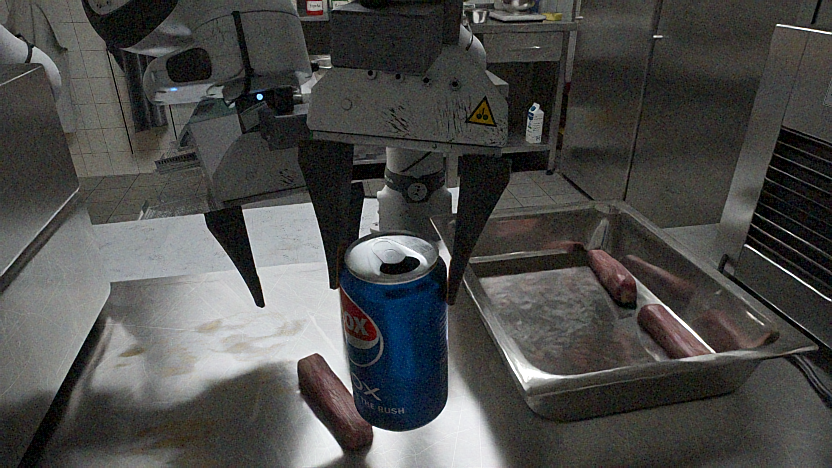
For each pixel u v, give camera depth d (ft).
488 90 0.938
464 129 0.948
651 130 8.064
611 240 2.402
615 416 1.593
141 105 10.352
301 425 1.563
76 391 1.684
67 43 10.158
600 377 1.428
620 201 2.418
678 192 7.589
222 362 1.801
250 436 1.528
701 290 1.909
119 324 1.983
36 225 1.547
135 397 1.661
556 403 1.509
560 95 10.613
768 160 1.961
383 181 11.079
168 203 9.374
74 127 10.649
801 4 5.474
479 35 10.020
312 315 2.031
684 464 1.445
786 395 1.667
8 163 1.434
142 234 3.709
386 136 1.018
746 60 6.215
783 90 1.872
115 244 3.584
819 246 1.841
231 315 2.031
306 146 1.012
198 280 2.245
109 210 9.862
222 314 2.037
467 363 1.796
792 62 1.828
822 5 5.492
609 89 9.083
